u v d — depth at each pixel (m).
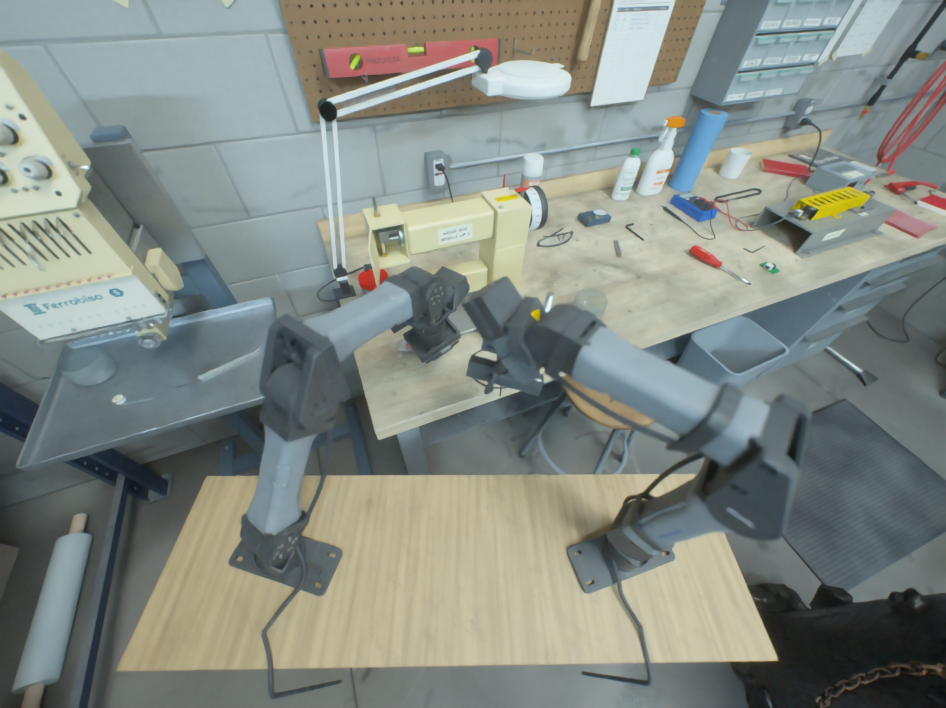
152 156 0.881
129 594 1.309
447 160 1.116
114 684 1.155
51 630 1.176
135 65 0.765
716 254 1.177
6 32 0.675
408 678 1.178
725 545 0.676
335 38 0.835
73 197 0.553
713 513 0.371
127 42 0.739
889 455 1.708
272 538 0.530
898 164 2.146
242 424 1.385
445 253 1.152
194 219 1.011
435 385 0.821
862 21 1.393
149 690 1.148
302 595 0.613
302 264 1.230
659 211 1.350
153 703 1.129
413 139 1.080
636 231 1.257
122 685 1.154
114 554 1.221
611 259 1.148
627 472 1.639
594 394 1.165
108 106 0.792
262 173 0.994
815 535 1.474
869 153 2.065
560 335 0.397
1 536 1.422
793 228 1.290
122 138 0.690
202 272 0.924
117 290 0.672
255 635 0.578
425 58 0.884
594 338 0.392
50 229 0.571
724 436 0.324
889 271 1.462
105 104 0.788
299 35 0.809
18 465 0.685
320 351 0.421
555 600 0.616
